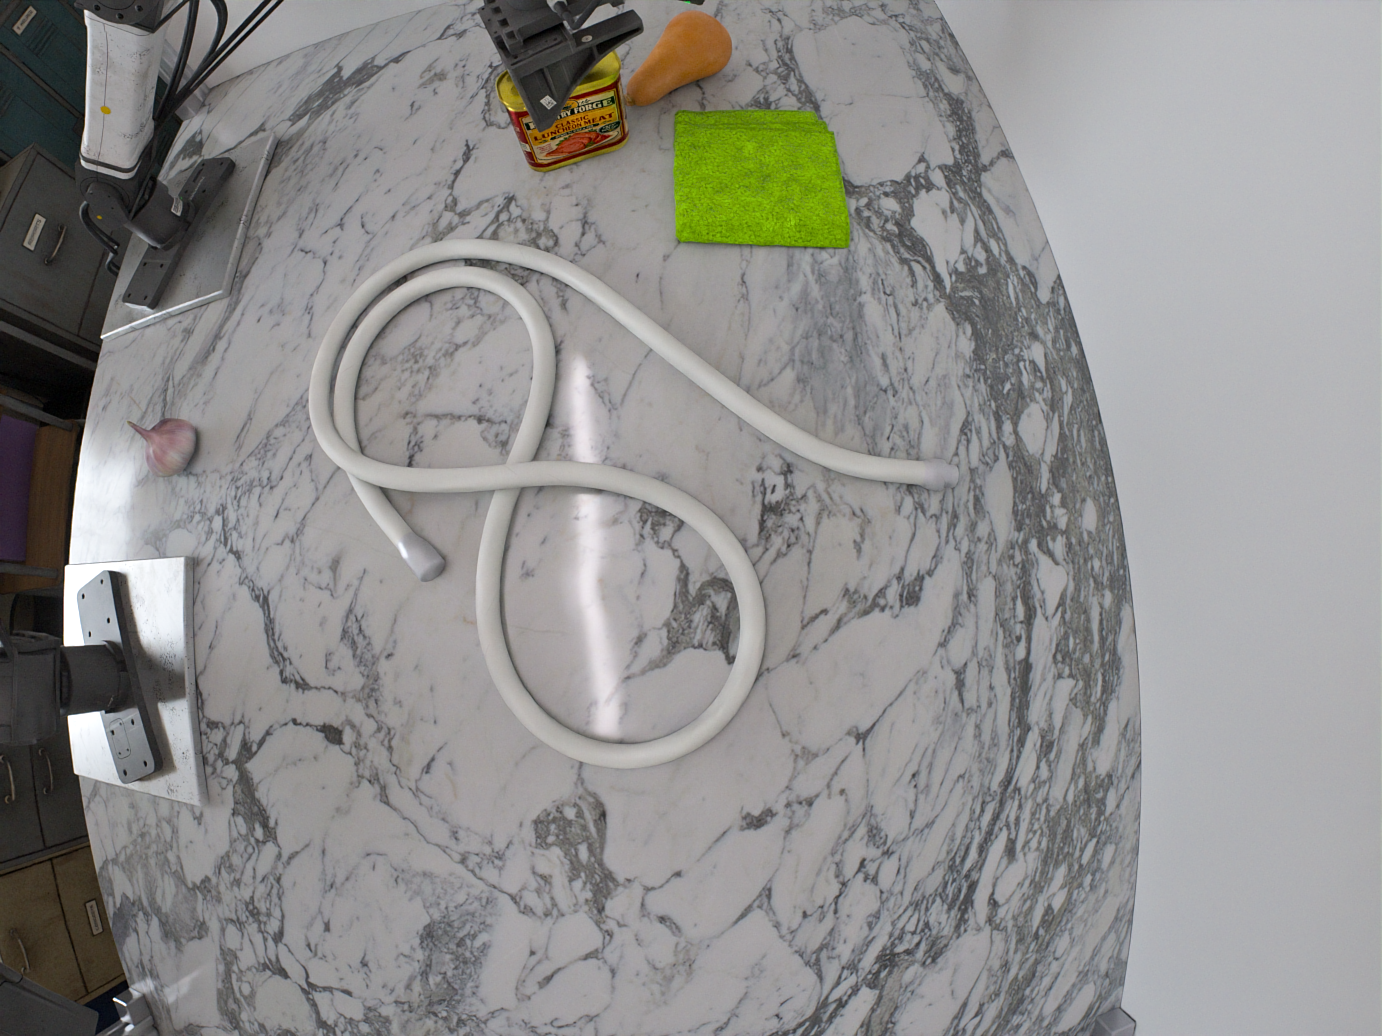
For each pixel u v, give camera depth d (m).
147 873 0.312
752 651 0.340
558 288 0.402
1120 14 0.245
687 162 0.403
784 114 0.425
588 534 0.370
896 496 0.374
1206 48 0.193
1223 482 0.265
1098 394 0.385
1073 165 0.353
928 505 0.373
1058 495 0.374
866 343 0.394
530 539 0.369
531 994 0.311
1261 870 0.205
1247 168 0.199
